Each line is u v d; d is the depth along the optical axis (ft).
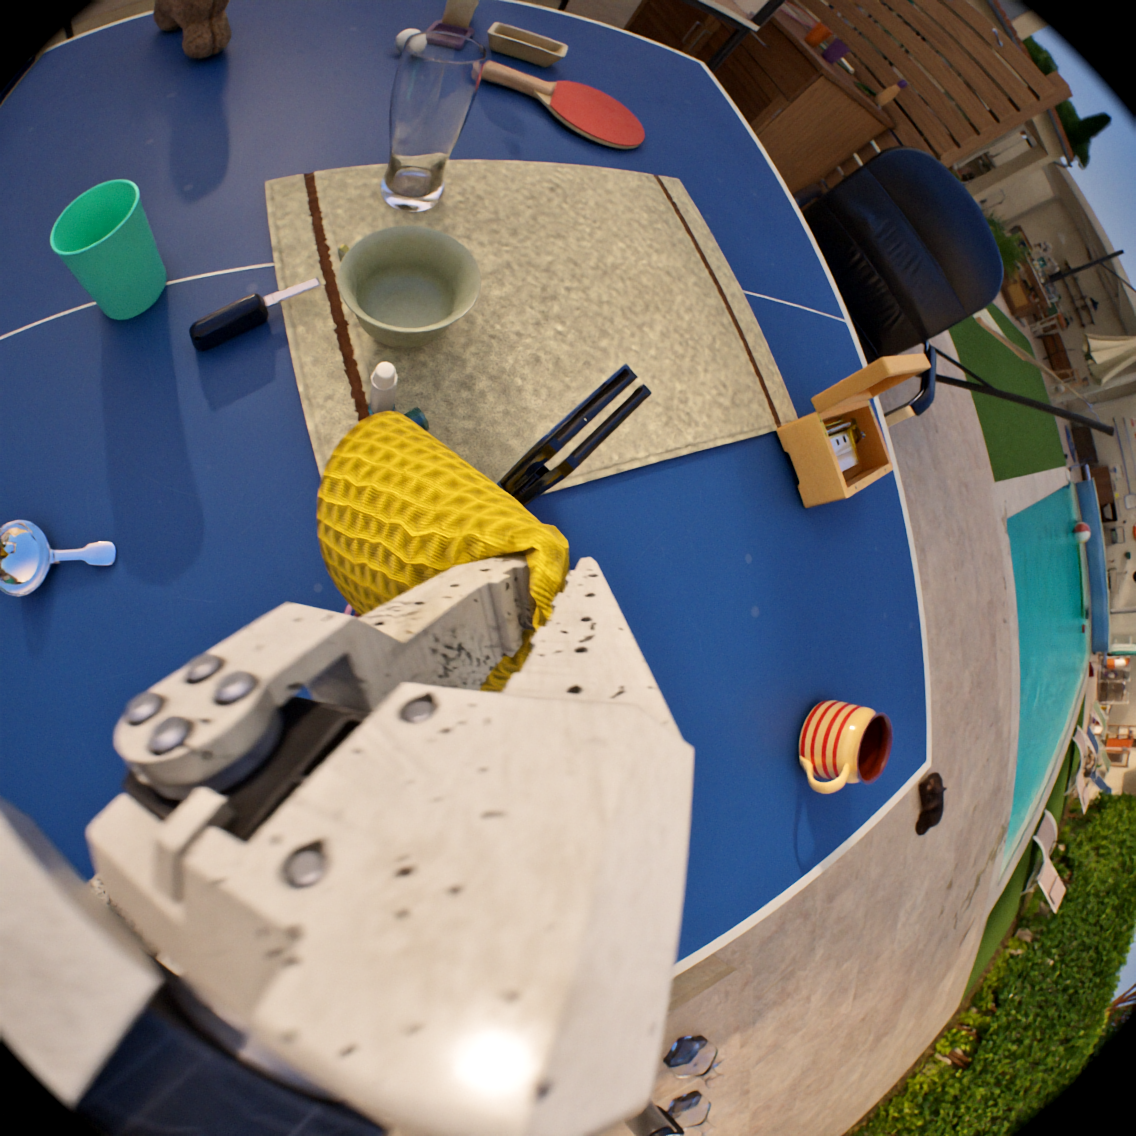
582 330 1.313
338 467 0.497
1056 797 13.051
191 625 0.861
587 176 1.415
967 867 7.346
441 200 1.180
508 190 1.276
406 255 0.996
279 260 0.980
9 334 0.634
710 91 1.978
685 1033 3.402
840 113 3.342
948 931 7.097
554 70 1.479
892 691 1.795
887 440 1.979
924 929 6.426
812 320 1.846
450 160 1.206
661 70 1.821
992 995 8.735
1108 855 10.580
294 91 1.006
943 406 7.839
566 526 1.239
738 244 1.712
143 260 0.704
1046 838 10.624
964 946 7.851
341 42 1.081
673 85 1.824
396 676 0.227
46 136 0.561
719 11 2.297
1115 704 20.906
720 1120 3.479
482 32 1.360
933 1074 6.886
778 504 1.569
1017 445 11.021
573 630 0.239
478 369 1.174
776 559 1.535
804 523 1.618
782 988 4.599
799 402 1.700
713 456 1.468
